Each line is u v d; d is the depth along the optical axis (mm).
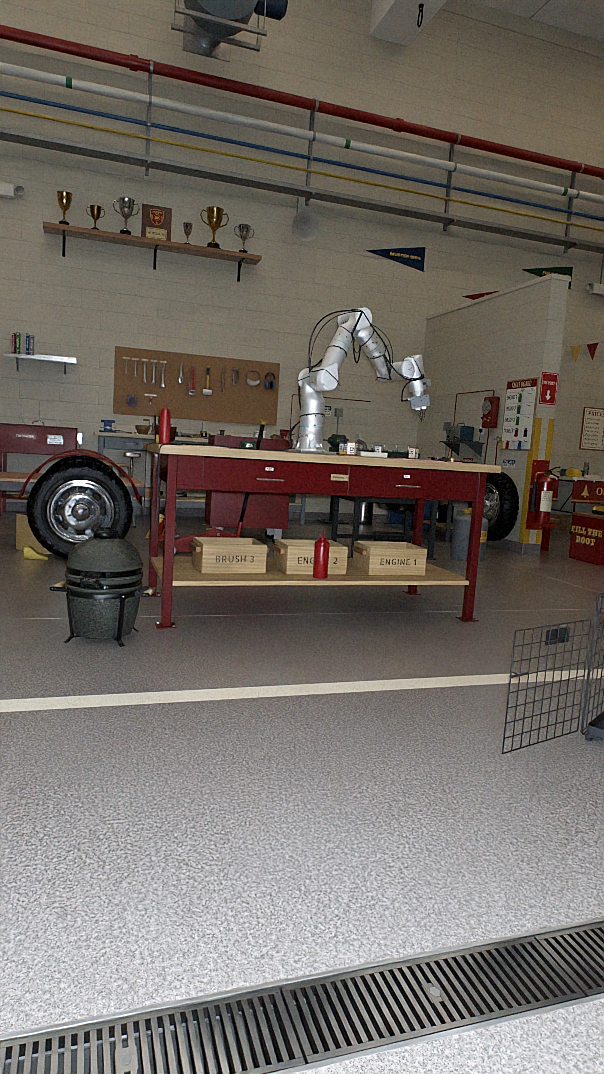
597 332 9321
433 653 3037
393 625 3487
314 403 3422
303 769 1860
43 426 6794
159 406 7615
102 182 7142
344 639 3169
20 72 6642
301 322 8012
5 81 6743
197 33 6659
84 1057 1014
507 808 1721
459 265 8542
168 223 7353
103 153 6919
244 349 7847
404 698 2452
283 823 1586
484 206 8441
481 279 8664
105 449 7521
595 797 1808
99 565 2777
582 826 1659
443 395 8066
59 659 2632
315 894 1341
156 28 7099
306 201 7793
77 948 1160
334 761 1920
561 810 1729
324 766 1885
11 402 7161
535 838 1592
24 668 2508
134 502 7157
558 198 8848
